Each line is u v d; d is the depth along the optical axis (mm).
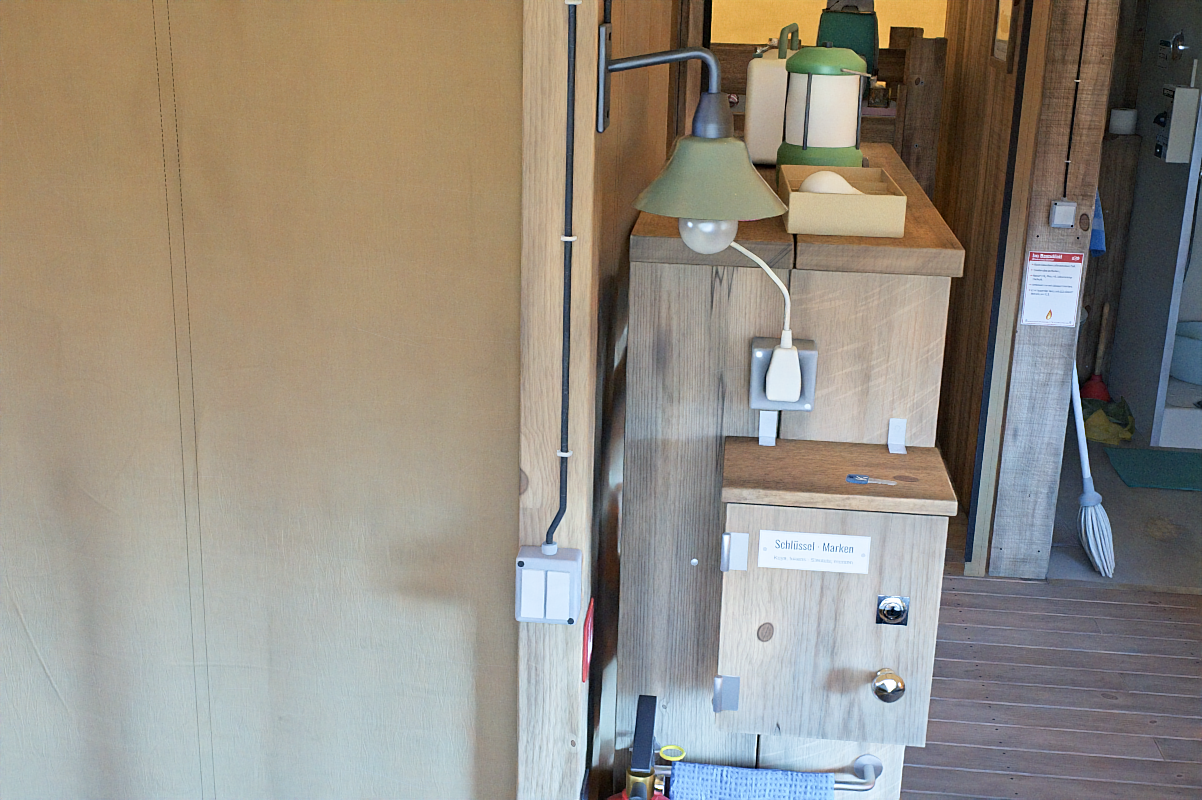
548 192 1381
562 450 1449
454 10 1370
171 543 1572
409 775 1629
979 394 4730
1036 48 3893
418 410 1500
